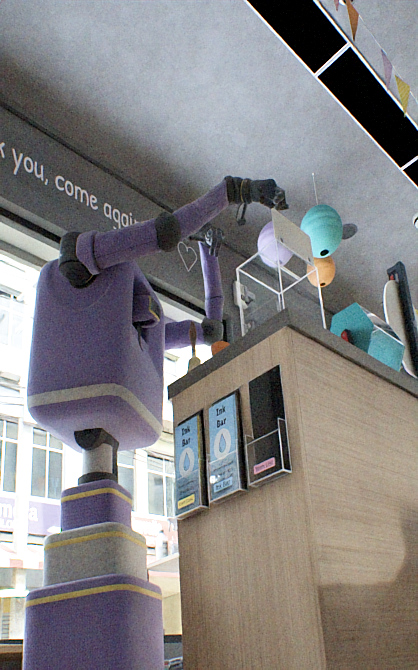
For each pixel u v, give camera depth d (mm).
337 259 5625
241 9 3469
